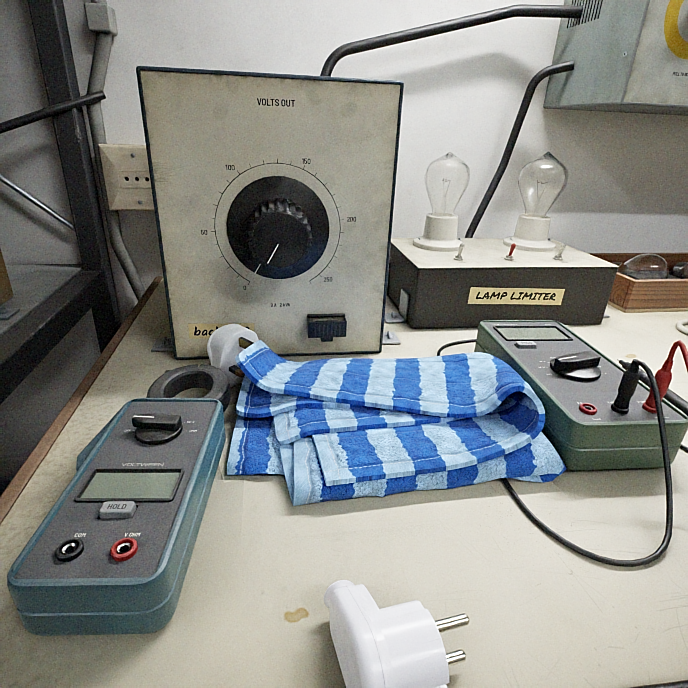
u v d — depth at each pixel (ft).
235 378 1.360
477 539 0.886
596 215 2.556
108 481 0.826
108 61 1.889
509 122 2.276
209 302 1.435
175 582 0.709
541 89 2.233
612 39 1.796
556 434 1.076
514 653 0.695
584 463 1.043
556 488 1.023
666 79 1.754
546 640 0.714
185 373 1.244
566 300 1.847
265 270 1.407
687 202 2.604
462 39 2.092
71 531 0.722
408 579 0.802
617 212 2.567
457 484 0.990
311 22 1.980
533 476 1.027
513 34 2.114
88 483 0.816
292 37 1.993
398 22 2.027
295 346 1.543
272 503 0.951
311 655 0.681
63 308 1.726
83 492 0.798
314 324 1.471
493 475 0.997
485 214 2.459
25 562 0.669
